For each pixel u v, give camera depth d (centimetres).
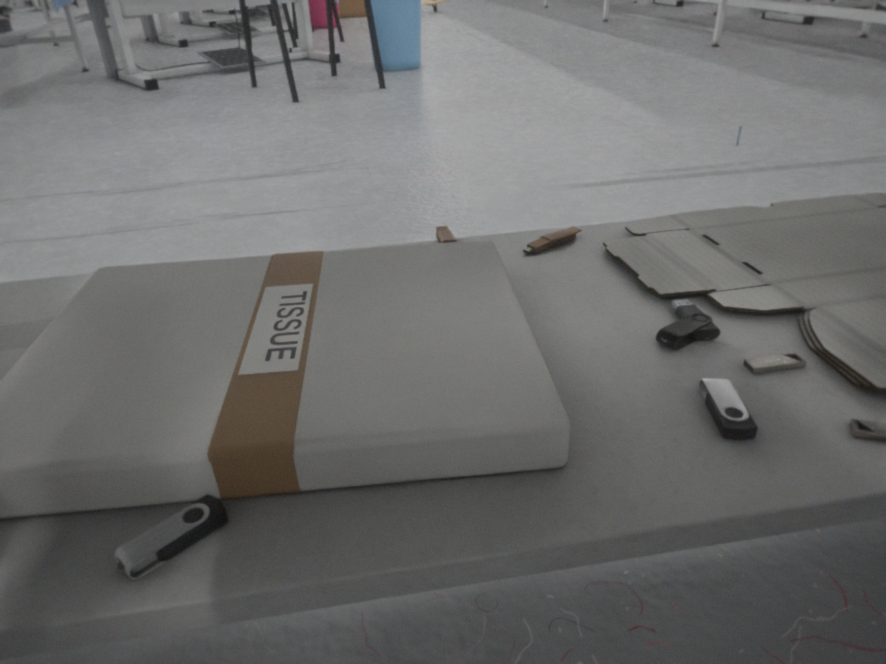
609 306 52.0
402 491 35.1
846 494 33.7
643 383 42.8
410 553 31.5
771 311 49.0
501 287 48.0
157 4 324.9
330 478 34.6
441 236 64.0
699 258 57.1
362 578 30.5
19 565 31.8
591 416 40.0
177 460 33.2
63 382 39.3
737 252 57.9
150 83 305.9
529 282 56.3
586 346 47.0
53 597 30.1
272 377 38.7
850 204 67.0
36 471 32.8
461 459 34.8
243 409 36.1
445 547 31.7
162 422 35.5
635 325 49.3
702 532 32.8
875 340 44.6
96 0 327.6
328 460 34.0
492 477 35.8
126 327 44.9
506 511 33.6
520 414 34.9
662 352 45.9
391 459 34.3
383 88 287.3
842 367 42.6
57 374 40.1
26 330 52.3
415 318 44.4
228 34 498.3
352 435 33.9
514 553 31.4
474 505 34.0
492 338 41.8
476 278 49.4
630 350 46.3
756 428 37.1
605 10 492.6
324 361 40.2
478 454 34.7
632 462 36.4
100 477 33.2
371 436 33.9
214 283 50.5
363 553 31.6
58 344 43.2
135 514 34.4
